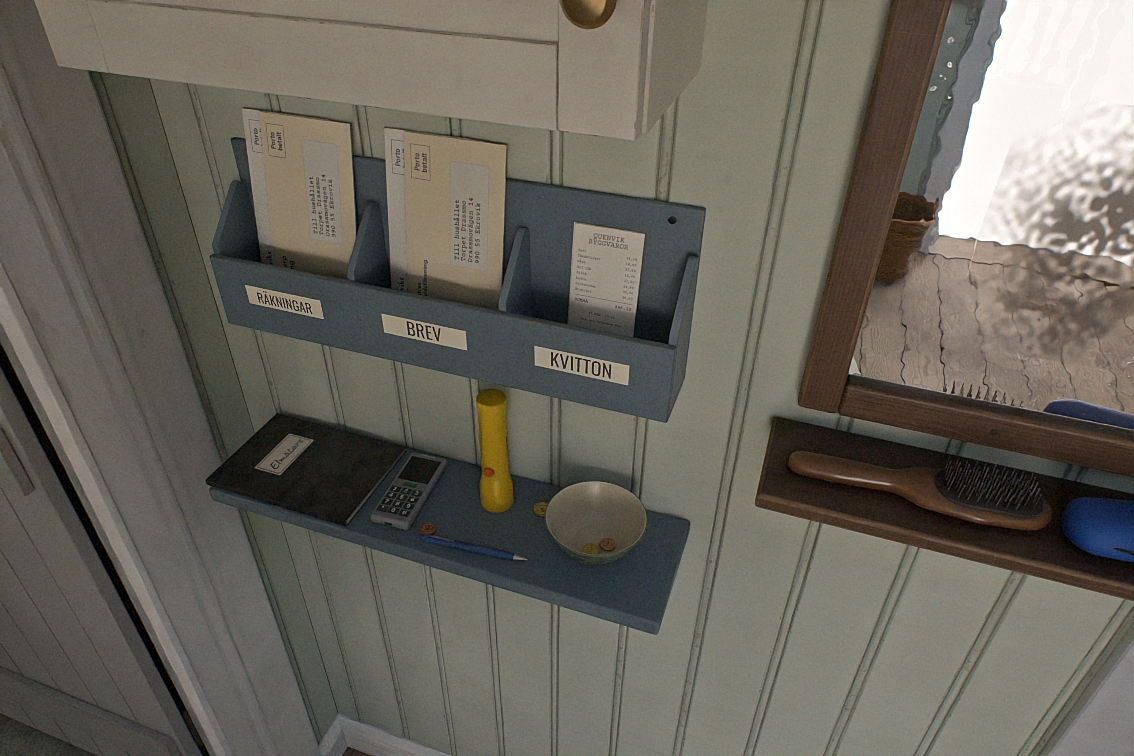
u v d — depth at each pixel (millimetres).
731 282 754
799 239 707
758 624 1017
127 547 1073
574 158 738
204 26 563
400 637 1355
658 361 733
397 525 927
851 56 609
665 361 730
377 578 1274
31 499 1052
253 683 1277
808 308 742
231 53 568
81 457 973
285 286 848
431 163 781
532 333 766
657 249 752
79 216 796
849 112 633
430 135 769
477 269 814
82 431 962
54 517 1058
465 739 1486
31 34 712
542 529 935
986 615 878
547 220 776
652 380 748
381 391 1016
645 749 1284
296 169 838
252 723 1320
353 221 841
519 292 798
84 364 878
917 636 932
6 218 779
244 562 1179
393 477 1006
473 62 508
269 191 862
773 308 755
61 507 1054
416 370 971
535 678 1280
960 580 863
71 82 757
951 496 695
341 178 824
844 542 889
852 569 907
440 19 508
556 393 800
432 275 835
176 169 920
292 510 956
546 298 830
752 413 833
